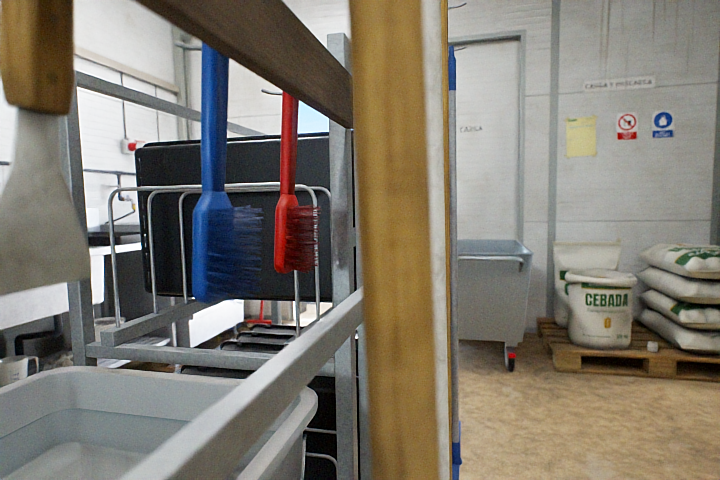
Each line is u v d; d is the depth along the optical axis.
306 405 0.588
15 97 0.227
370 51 0.183
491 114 3.551
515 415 2.191
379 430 0.199
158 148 1.034
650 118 3.222
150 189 0.798
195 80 4.079
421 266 0.192
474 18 3.450
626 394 2.402
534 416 2.177
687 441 1.928
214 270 0.403
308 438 1.126
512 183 3.559
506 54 3.484
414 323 0.191
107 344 0.819
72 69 0.248
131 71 3.410
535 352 3.092
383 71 0.182
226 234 0.419
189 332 3.005
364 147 0.189
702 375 2.586
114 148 3.297
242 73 3.960
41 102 0.233
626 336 2.707
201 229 0.384
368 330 0.200
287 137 0.552
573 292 2.822
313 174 0.948
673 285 2.690
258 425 0.262
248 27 0.318
